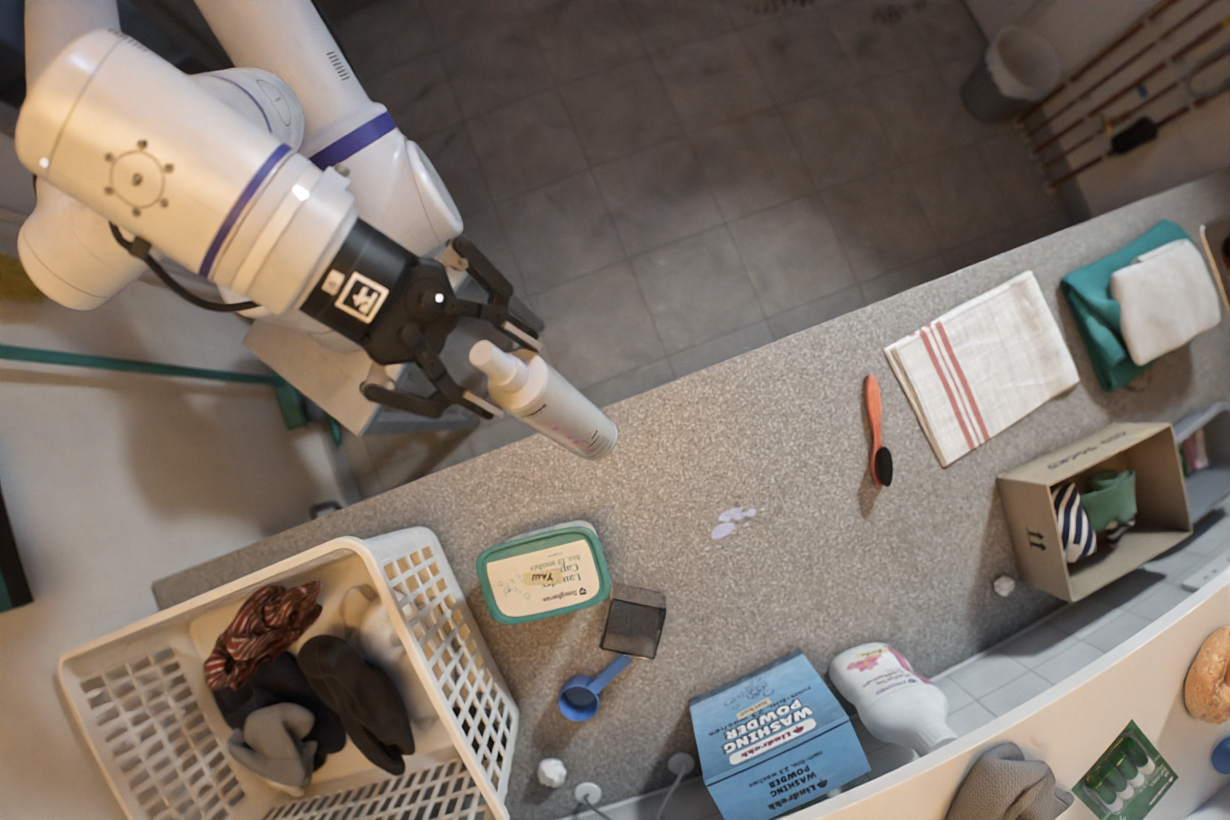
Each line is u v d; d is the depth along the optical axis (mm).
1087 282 808
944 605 829
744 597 830
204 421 1152
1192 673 371
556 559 717
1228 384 840
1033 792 343
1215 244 847
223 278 300
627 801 815
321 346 941
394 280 348
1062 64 1519
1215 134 1115
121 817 583
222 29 553
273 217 289
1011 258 848
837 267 1765
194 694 773
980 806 349
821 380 842
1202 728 381
